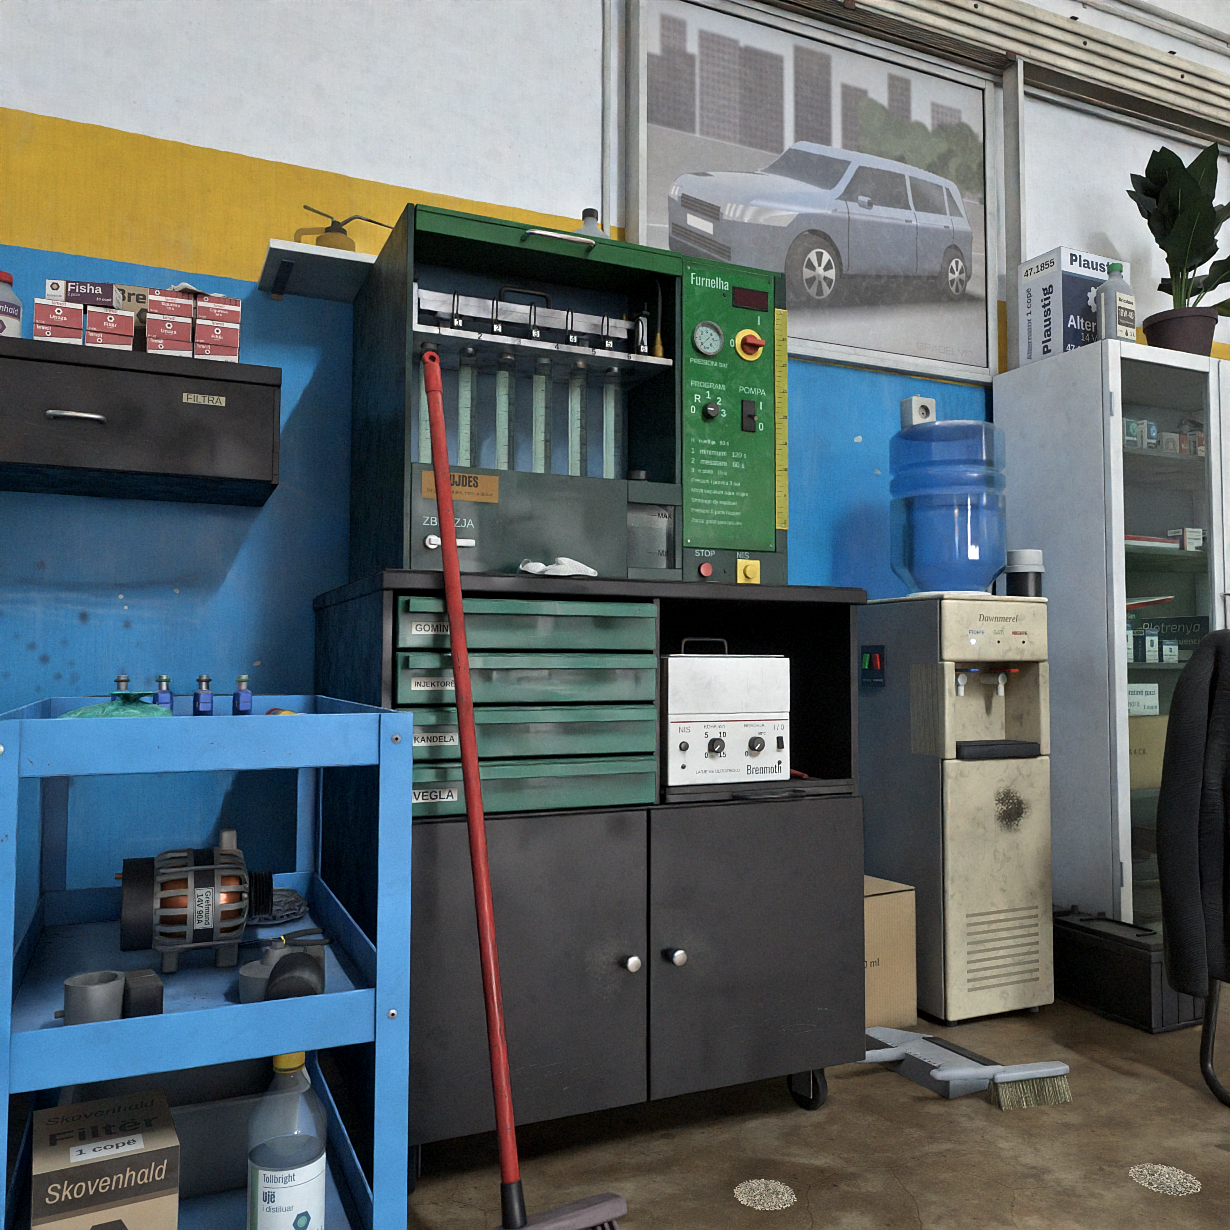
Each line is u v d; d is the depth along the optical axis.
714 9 2.665
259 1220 1.074
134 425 1.788
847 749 1.847
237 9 2.200
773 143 2.725
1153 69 3.184
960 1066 1.851
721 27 2.675
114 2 2.101
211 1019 1.010
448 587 1.491
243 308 2.177
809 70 2.783
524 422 1.986
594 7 2.547
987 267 3.005
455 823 1.520
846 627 1.858
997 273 3.053
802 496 2.734
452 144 2.382
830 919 1.781
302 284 2.156
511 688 1.565
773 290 1.983
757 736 1.784
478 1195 1.540
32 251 2.020
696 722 1.736
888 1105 1.859
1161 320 2.895
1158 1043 2.167
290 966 1.123
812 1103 1.825
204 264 2.149
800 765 1.979
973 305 2.984
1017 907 2.320
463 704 1.444
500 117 2.433
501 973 1.538
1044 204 3.144
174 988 1.234
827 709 1.904
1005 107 3.020
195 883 1.269
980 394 3.004
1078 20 3.240
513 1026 1.542
